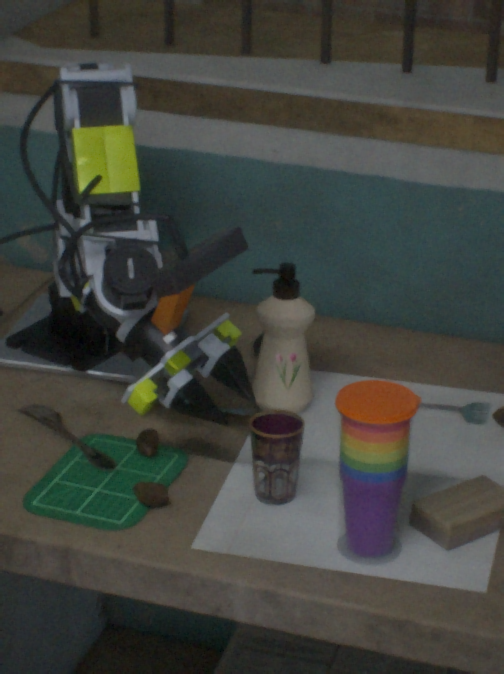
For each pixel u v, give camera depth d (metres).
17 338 2.066
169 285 1.646
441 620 1.576
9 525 1.714
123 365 2.024
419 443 1.879
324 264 2.159
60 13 2.372
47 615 2.301
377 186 2.089
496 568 1.656
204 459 1.841
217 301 2.218
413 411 1.592
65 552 1.687
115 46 2.225
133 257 1.709
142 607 2.497
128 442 1.867
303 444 1.873
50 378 2.011
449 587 1.625
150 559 1.661
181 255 1.673
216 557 1.666
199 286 2.235
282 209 2.146
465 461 1.845
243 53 2.199
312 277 2.172
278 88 2.079
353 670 2.288
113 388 1.990
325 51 2.160
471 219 2.065
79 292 1.765
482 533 1.702
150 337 1.753
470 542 1.697
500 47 2.246
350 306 2.171
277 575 1.639
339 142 2.082
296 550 1.678
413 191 2.076
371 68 2.153
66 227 1.742
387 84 2.091
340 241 2.138
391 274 2.133
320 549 1.681
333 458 1.846
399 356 2.079
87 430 1.896
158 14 2.374
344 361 2.064
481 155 2.027
